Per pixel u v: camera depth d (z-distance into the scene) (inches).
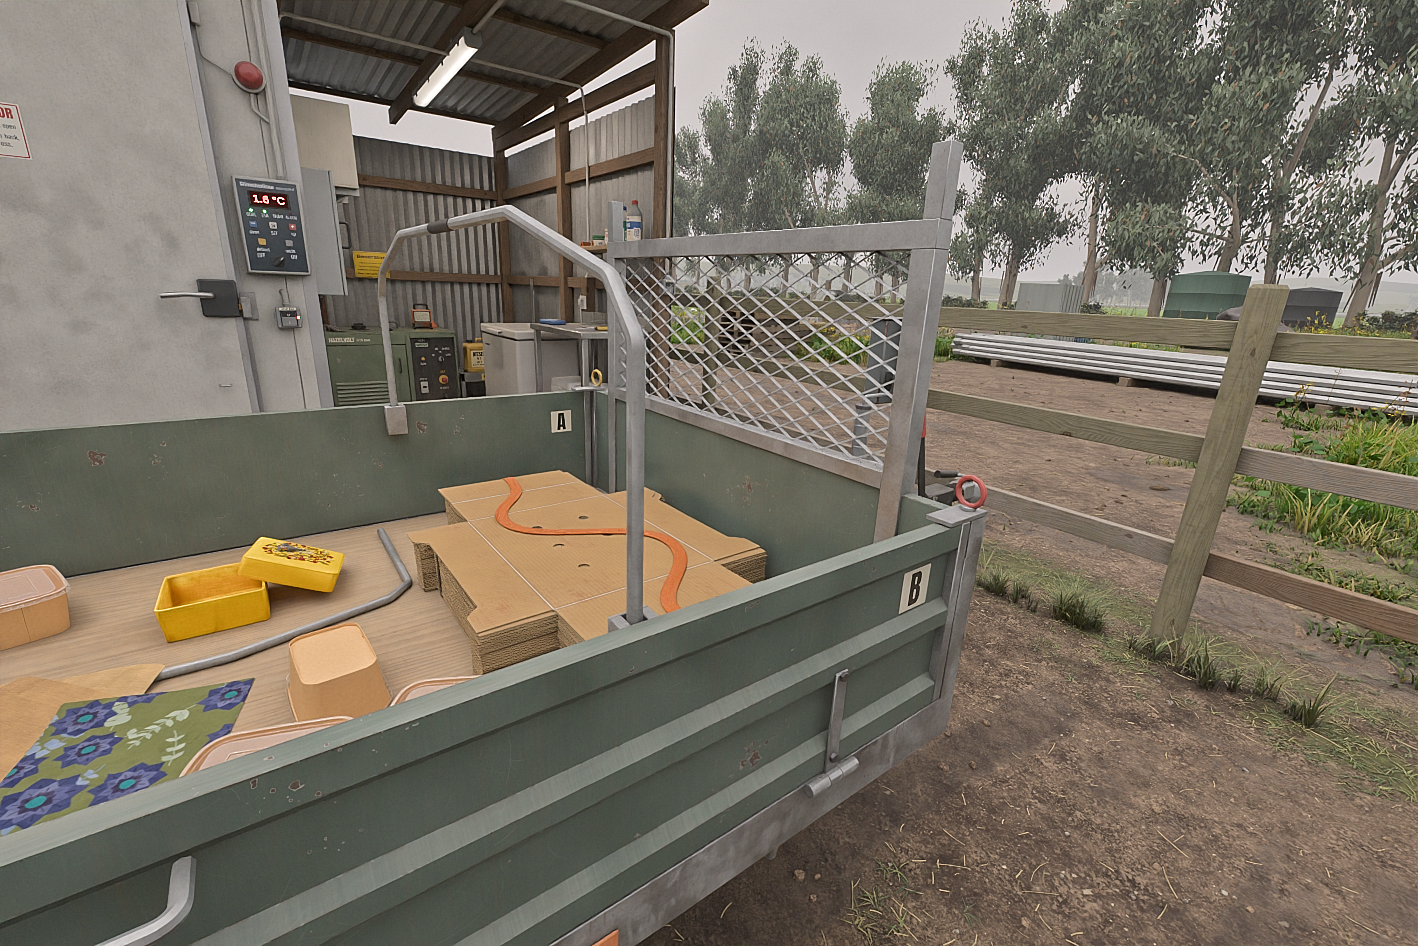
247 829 15.49
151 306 80.91
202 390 86.31
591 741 21.96
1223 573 76.86
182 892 13.68
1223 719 69.27
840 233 38.70
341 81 163.14
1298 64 1126.08
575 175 156.42
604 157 147.39
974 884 48.54
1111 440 84.91
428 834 18.90
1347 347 65.32
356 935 18.31
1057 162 1674.42
